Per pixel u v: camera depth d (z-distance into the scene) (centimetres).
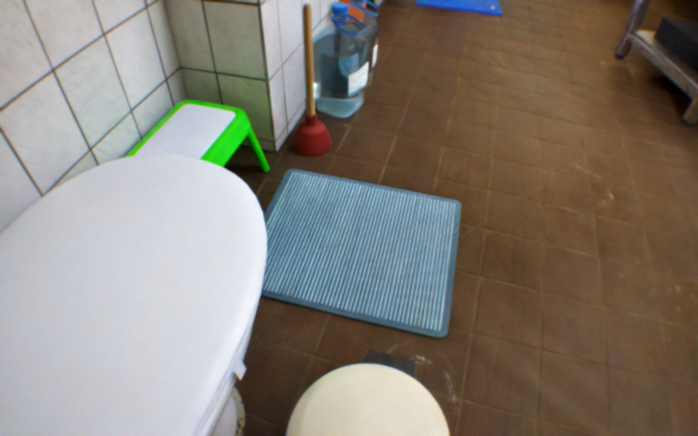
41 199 52.3
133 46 94.5
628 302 92.6
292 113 131.4
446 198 114.6
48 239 47.2
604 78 164.9
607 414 75.2
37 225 48.8
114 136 96.7
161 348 38.7
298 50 122.9
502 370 82.4
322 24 136.8
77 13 76.3
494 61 169.7
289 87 123.7
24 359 36.9
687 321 88.4
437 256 101.4
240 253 46.8
